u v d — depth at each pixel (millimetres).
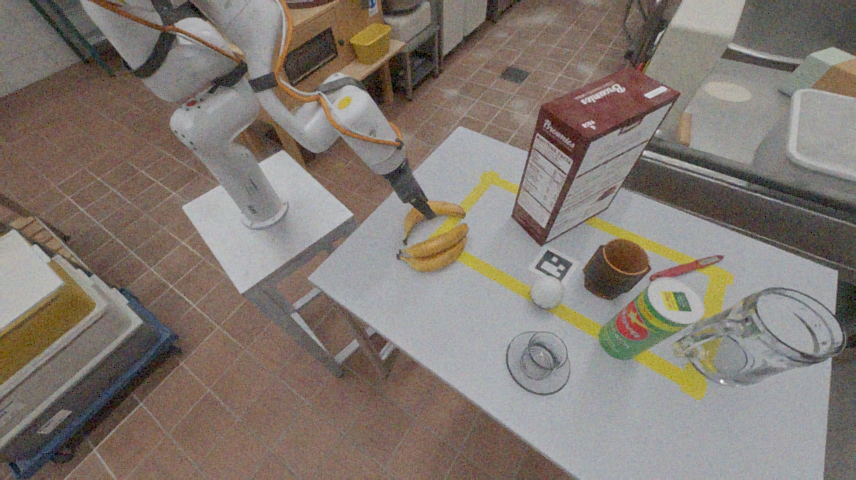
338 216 854
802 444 487
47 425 1201
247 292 756
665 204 828
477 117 2429
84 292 1191
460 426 1321
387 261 710
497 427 1311
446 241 652
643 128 542
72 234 2030
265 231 841
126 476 1297
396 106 2569
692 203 788
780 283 627
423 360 588
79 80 3122
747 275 640
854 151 826
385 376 1400
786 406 515
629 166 632
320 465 1277
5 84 3014
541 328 607
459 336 609
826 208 723
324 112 538
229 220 870
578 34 3020
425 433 1315
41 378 1120
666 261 668
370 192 2073
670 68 632
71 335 1126
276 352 1536
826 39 1419
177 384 1482
